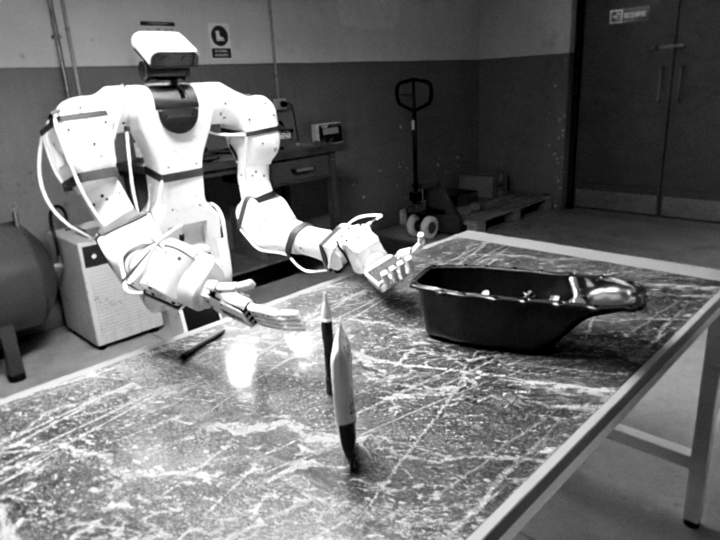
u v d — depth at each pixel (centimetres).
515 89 541.5
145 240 129.4
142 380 103.7
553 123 524.1
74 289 292.7
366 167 475.5
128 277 121.7
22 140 296.0
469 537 64.7
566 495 176.3
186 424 89.3
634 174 497.9
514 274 115.9
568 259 158.4
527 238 453.3
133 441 85.7
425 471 75.8
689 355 257.5
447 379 98.7
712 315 129.6
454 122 548.8
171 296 100.7
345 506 70.3
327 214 453.9
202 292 99.7
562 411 87.7
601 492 176.8
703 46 440.2
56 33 294.9
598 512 168.9
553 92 517.0
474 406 90.2
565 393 92.5
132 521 69.7
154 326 309.0
